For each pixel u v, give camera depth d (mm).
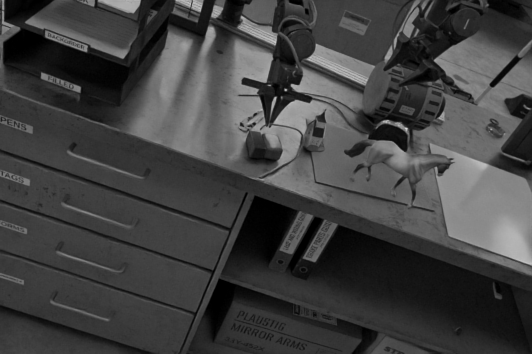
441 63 4844
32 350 1673
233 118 1290
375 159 1187
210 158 1144
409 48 1268
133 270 1452
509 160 1614
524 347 1652
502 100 4649
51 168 1282
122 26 1225
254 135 1203
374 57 3169
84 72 1223
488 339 1626
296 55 1074
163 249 1384
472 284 1798
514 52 5870
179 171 1215
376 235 1194
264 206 1749
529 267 1228
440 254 1202
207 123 1238
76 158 1181
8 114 1183
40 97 1110
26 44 1207
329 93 1556
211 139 1196
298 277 1558
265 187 1153
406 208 1244
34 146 1229
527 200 1458
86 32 1153
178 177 1227
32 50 1221
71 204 1329
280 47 1160
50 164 1257
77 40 1089
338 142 1359
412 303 1635
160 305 1533
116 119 1138
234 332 1719
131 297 1527
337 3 3003
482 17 6549
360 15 3027
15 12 1116
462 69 4908
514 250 1255
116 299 1542
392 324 1543
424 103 1437
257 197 1771
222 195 1242
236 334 1724
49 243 1431
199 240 1345
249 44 1626
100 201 1309
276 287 1504
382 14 3006
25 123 1192
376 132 1371
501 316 1725
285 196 1160
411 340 1534
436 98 1435
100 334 1664
